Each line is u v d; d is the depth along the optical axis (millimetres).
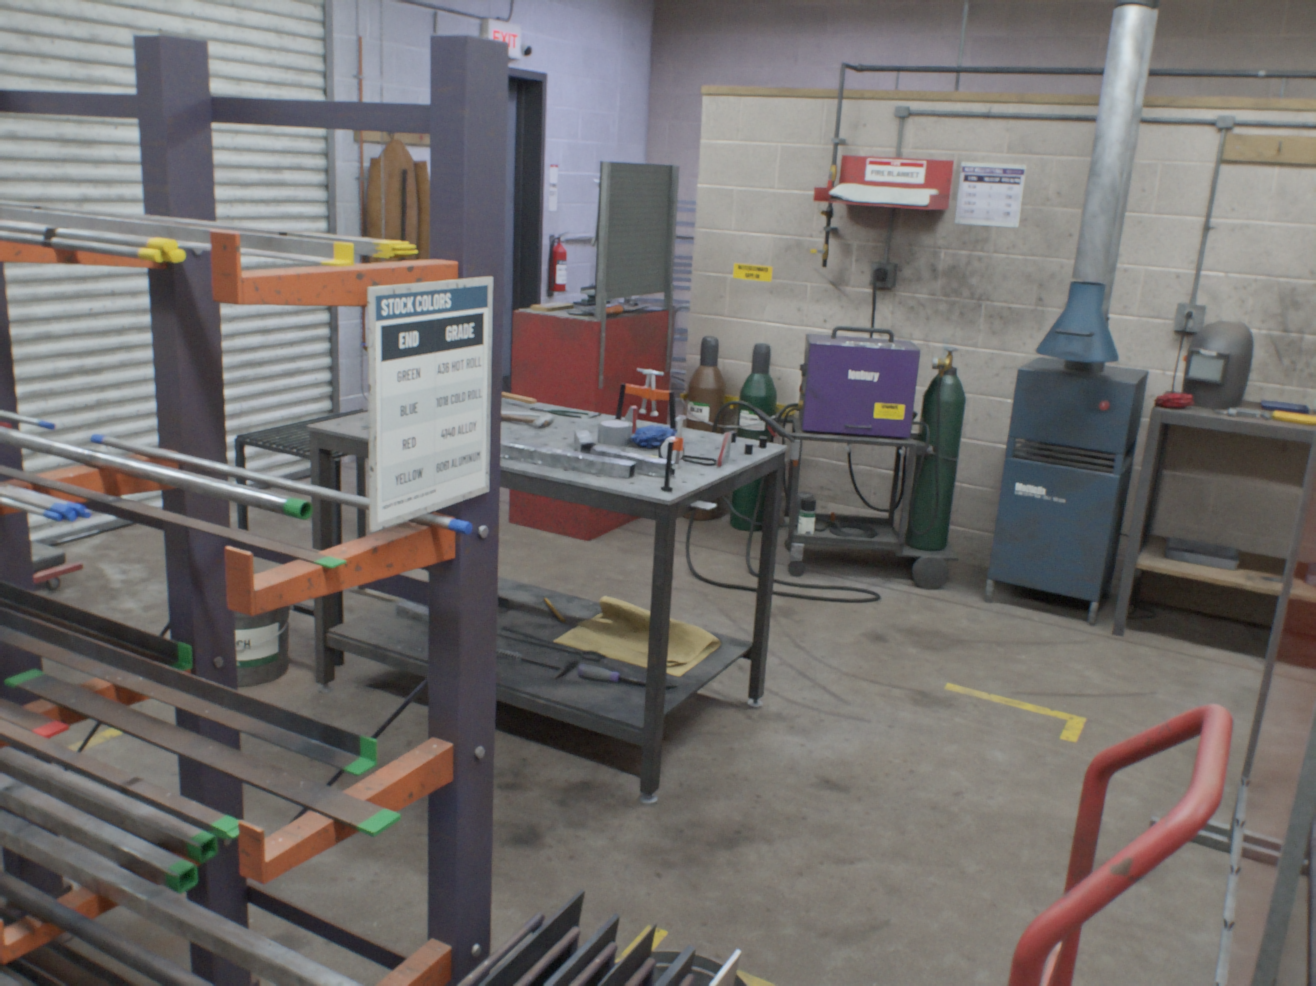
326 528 3519
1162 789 3365
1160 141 4529
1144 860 896
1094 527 4514
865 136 5077
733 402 4731
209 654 1984
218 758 1617
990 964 2564
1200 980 2553
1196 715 1081
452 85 1463
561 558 5017
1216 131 4430
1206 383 4323
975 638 4403
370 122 1650
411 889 2706
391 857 2824
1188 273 4580
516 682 3318
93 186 4698
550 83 7361
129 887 1839
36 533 4749
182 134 1753
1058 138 4703
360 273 1362
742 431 5436
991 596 4778
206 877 2074
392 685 3732
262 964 1701
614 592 4656
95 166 4690
